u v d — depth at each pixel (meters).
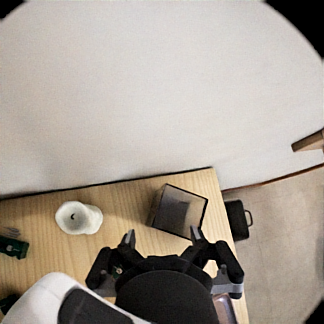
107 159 0.248
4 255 0.314
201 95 0.144
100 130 0.169
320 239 1.447
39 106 0.120
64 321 0.054
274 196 1.464
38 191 0.347
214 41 0.094
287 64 0.118
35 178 0.267
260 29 0.087
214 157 0.347
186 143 0.245
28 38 0.072
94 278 0.160
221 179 0.694
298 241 1.407
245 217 1.174
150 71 0.110
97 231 0.350
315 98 0.173
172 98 0.142
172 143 0.236
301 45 0.098
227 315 0.341
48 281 0.063
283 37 0.092
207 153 0.311
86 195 0.362
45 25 0.069
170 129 0.195
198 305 0.102
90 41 0.082
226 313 0.342
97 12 0.069
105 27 0.077
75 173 0.282
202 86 0.133
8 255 0.305
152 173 0.380
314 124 0.256
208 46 0.097
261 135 0.268
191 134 0.219
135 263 0.168
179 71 0.114
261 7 0.072
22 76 0.092
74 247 0.337
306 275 1.350
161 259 0.180
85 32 0.077
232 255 0.170
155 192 0.384
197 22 0.081
